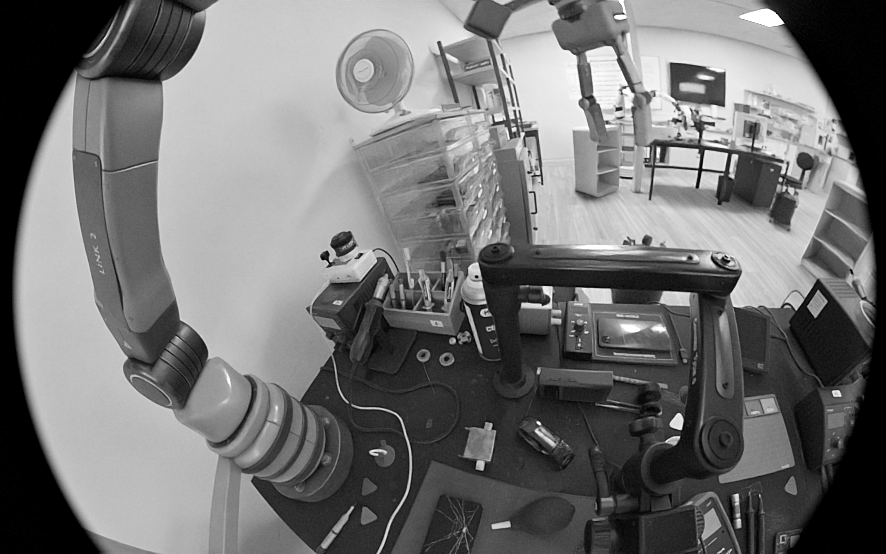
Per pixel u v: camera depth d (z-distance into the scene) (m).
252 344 0.512
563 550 0.180
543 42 2.525
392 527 0.260
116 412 0.168
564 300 1.398
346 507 0.294
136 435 0.196
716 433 0.075
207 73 0.272
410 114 0.637
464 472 0.311
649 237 0.981
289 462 0.262
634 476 0.142
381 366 0.519
